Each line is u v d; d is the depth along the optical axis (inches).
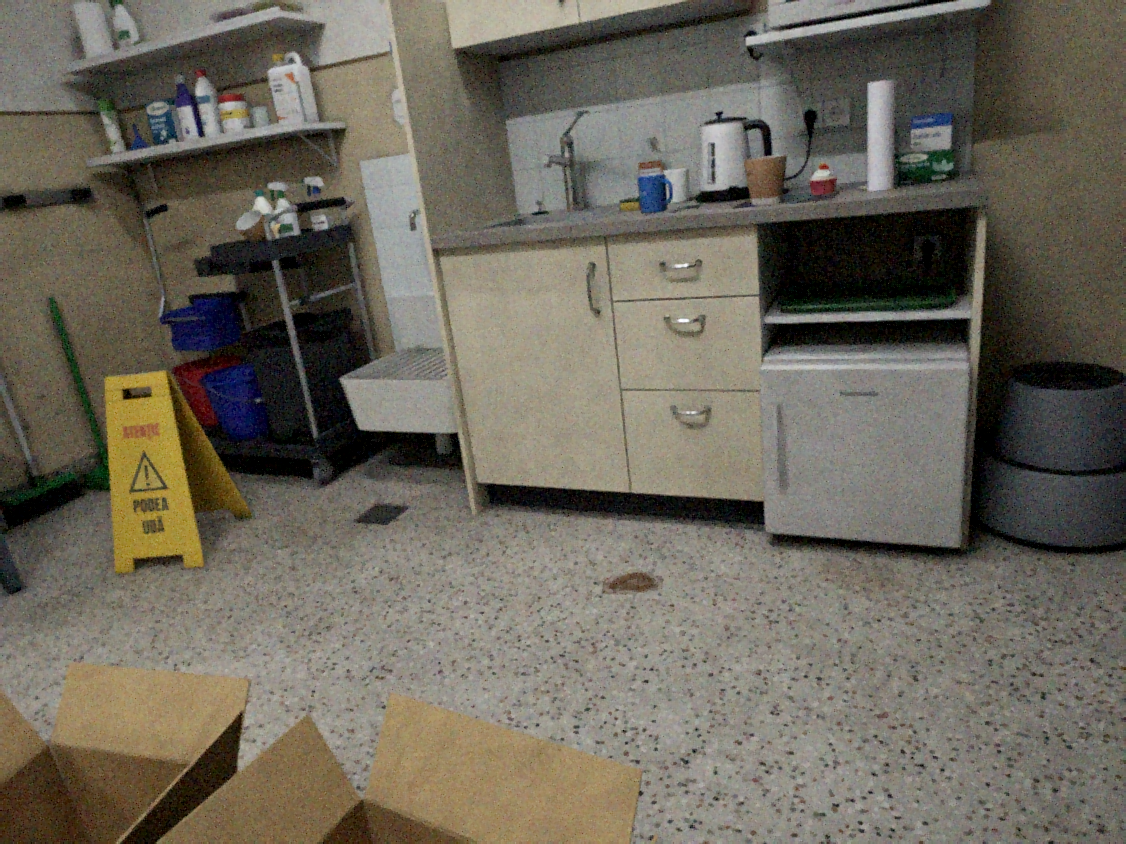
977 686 58.54
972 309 69.50
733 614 71.42
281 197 114.71
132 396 95.53
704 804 51.25
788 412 76.25
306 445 113.68
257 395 118.34
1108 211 80.71
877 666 62.14
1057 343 86.83
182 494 93.59
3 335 115.10
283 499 111.91
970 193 64.97
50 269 121.30
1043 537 74.73
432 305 116.64
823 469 76.84
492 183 100.42
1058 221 82.79
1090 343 85.53
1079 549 73.56
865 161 87.94
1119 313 83.46
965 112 82.48
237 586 88.29
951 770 51.34
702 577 78.16
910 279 83.20
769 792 51.53
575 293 83.92
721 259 76.40
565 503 96.95
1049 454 74.29
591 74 96.73
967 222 77.23
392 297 119.06
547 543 89.19
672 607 73.73
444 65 89.36
